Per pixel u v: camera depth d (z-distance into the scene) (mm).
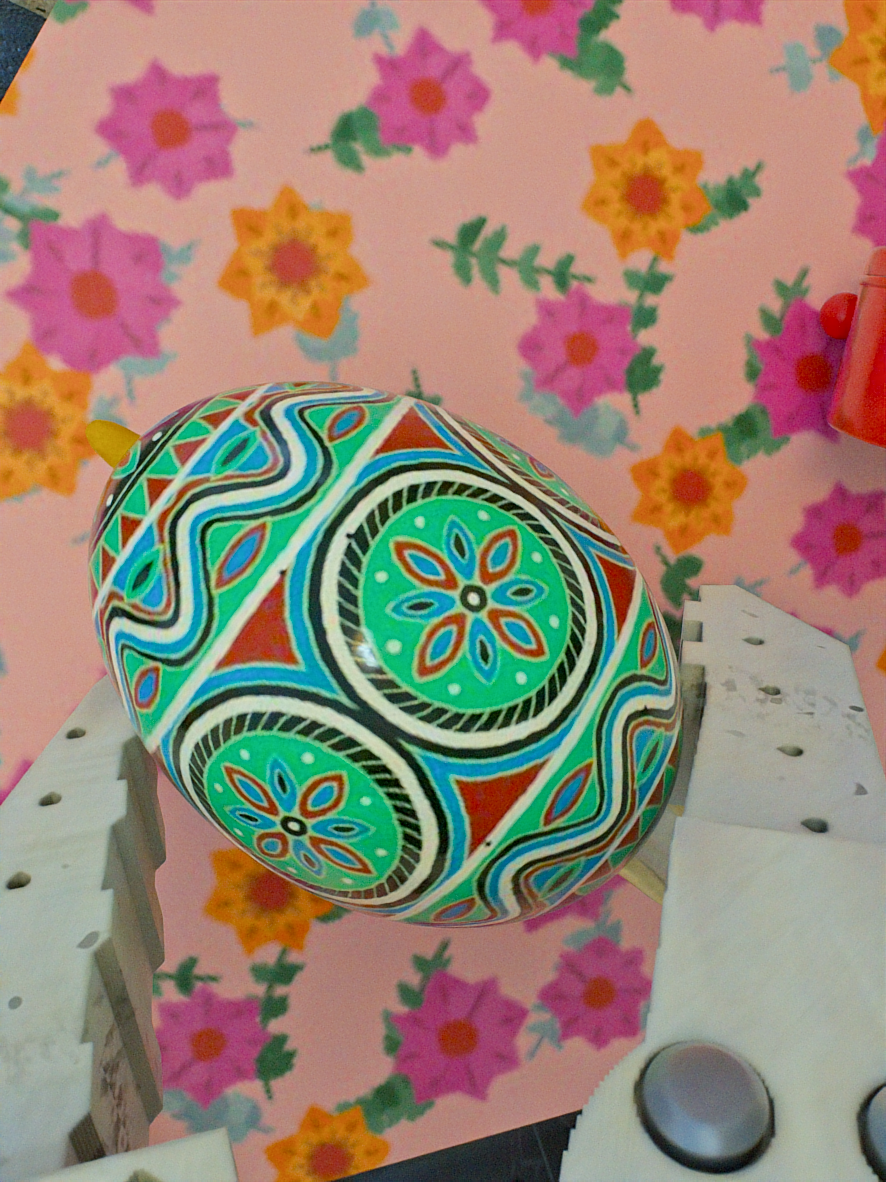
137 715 78
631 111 118
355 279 114
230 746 72
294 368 114
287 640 69
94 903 72
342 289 114
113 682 80
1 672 111
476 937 124
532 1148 51
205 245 111
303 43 111
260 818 74
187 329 111
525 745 71
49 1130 55
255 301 113
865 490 128
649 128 119
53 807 82
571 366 120
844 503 127
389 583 69
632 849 82
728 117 120
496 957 124
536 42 115
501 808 72
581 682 73
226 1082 120
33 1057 60
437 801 70
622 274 120
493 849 73
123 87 108
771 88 121
